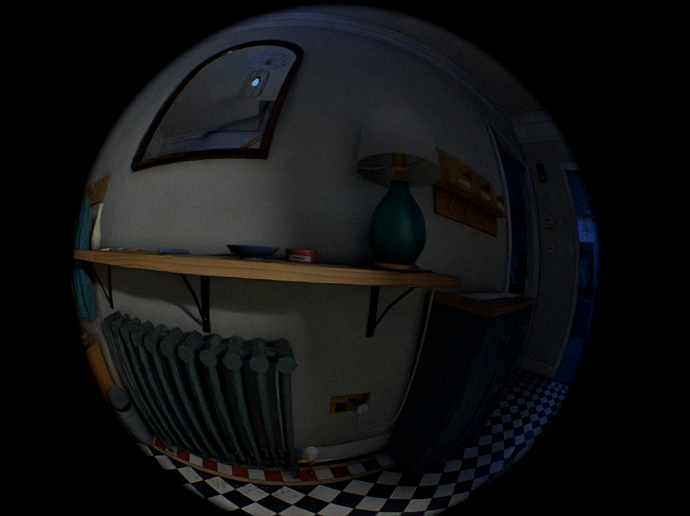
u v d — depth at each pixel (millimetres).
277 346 497
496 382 539
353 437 690
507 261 923
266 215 542
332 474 538
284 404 452
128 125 238
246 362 547
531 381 888
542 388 661
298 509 249
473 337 480
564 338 692
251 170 516
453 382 508
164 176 419
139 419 259
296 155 551
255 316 551
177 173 437
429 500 223
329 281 362
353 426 682
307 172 566
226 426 398
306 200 572
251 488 325
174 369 355
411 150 404
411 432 611
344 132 589
